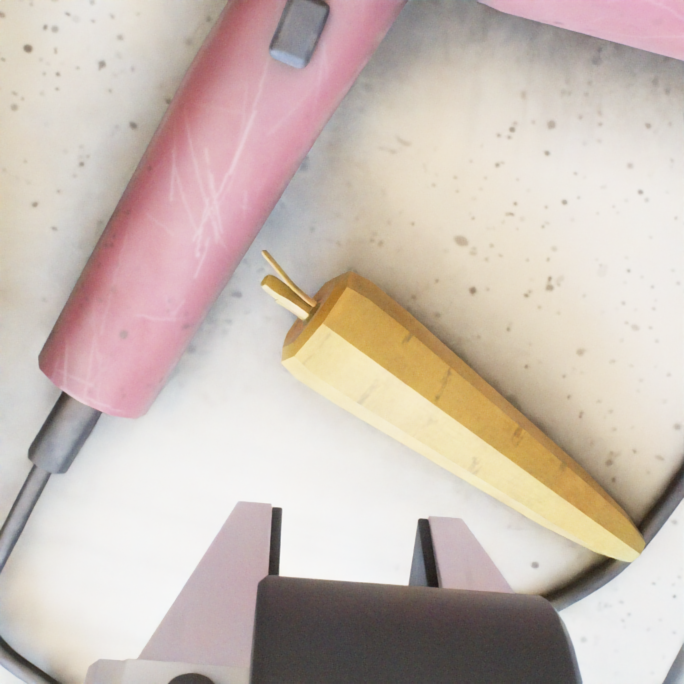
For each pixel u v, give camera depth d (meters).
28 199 0.344
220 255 0.315
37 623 0.360
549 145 0.354
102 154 0.345
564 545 0.370
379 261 0.355
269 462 0.359
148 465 0.357
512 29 0.349
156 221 0.309
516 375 0.362
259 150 0.304
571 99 0.353
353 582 0.143
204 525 0.360
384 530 0.365
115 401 0.321
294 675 0.123
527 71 0.351
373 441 0.361
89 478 0.356
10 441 0.352
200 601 0.200
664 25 0.302
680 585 0.374
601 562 0.371
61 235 0.346
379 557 0.366
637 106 0.355
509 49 0.350
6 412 0.351
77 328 0.318
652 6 0.297
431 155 0.352
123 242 0.313
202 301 0.320
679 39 0.306
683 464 0.367
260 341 0.355
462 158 0.353
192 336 0.330
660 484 0.370
